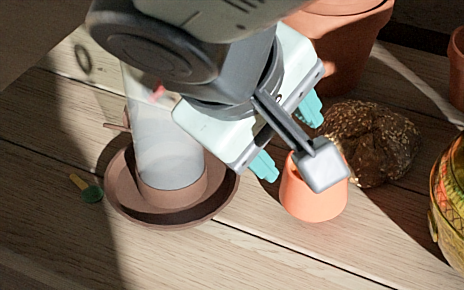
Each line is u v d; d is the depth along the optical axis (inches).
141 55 12.80
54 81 32.14
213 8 10.29
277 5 9.48
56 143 28.94
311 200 24.12
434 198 21.95
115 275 23.86
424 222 25.52
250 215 25.85
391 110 30.33
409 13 34.73
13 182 27.26
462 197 20.60
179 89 14.97
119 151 27.75
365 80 31.96
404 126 27.87
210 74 12.80
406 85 31.65
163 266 24.13
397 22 37.00
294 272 23.88
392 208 26.05
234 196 26.58
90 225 25.56
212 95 14.56
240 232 25.25
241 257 24.39
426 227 25.34
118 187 26.79
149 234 25.22
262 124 17.06
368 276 23.80
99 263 24.26
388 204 26.20
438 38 36.45
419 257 24.31
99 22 12.10
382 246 24.70
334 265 24.26
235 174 26.77
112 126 25.61
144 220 25.52
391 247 24.66
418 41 37.09
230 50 14.09
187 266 24.12
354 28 27.42
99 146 28.78
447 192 21.13
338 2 26.44
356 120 27.38
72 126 29.74
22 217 25.89
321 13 27.35
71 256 24.50
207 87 14.14
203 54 12.10
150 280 23.69
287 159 24.67
